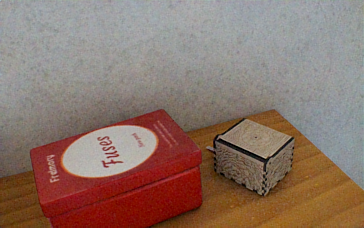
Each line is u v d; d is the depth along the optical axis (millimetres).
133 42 391
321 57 490
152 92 427
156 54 407
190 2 391
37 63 364
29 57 358
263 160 337
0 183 395
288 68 479
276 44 455
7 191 382
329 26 471
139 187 301
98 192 281
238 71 454
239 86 465
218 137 372
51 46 362
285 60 471
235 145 360
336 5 459
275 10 432
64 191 274
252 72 462
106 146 323
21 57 355
